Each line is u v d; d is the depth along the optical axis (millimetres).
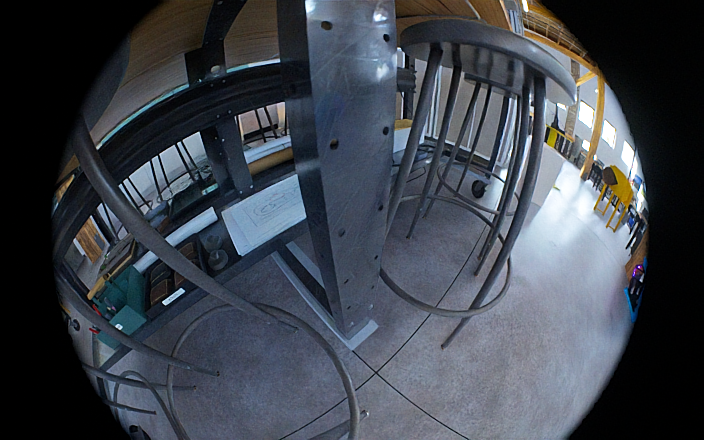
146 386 153
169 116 318
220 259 448
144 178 1435
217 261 443
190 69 330
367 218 178
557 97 112
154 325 303
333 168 119
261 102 532
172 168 1743
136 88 209
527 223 897
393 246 823
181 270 163
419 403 374
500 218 456
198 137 1831
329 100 89
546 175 871
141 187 1443
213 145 600
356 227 173
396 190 372
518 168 329
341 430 175
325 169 115
